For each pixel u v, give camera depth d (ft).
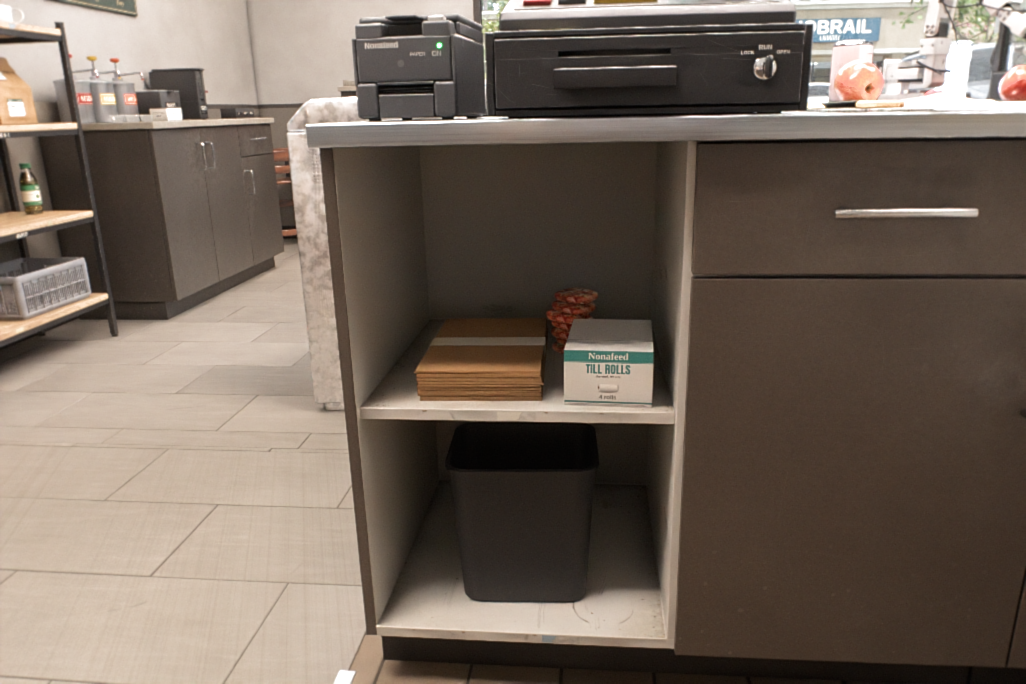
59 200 11.433
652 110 3.185
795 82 3.064
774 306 3.307
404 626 4.077
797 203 3.171
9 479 6.690
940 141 3.047
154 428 7.737
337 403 8.094
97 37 12.490
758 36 3.027
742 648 3.832
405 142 3.177
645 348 3.639
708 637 3.832
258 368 9.508
